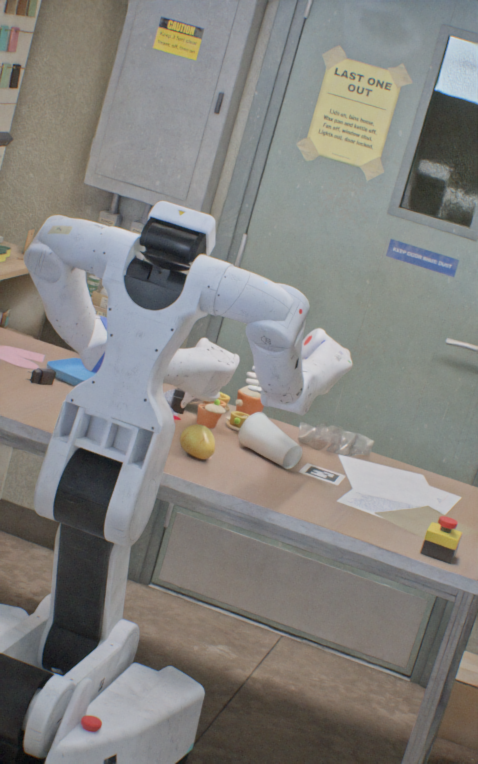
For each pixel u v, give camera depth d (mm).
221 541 4813
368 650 4743
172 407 3893
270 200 4610
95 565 3194
